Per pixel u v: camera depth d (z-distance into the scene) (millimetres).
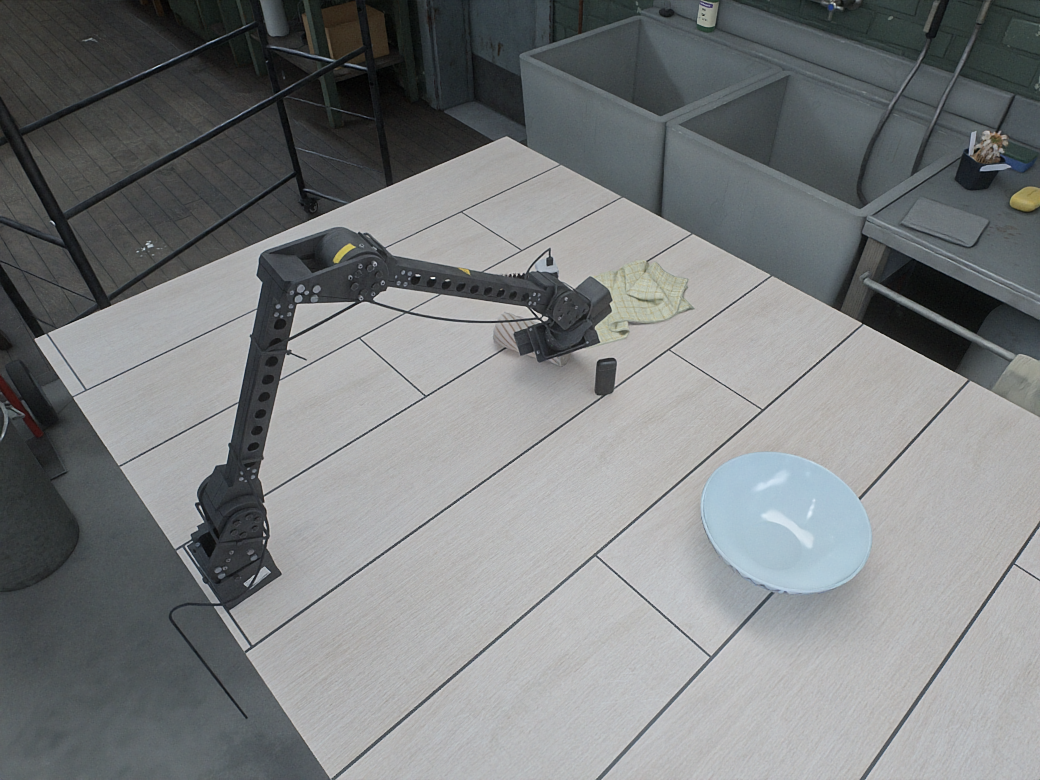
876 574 1125
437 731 961
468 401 1379
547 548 1156
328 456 1285
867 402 1380
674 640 1049
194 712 1691
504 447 1300
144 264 2909
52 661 1774
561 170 1983
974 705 985
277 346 888
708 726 966
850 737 956
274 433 1322
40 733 1656
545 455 1288
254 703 1706
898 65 1968
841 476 1257
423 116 3823
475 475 1256
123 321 1538
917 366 1449
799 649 1040
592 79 2440
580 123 2151
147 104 3919
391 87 4072
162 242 3016
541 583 1113
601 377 1350
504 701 988
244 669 1763
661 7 2464
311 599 1093
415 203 1864
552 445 1304
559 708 982
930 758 938
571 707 983
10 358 2525
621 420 1346
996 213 1610
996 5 1759
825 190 2201
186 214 3164
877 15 1977
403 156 3525
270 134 3680
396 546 1157
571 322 1219
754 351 1478
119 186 1802
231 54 4397
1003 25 1768
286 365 1446
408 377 1423
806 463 1162
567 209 1847
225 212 3175
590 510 1206
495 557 1144
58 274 2862
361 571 1126
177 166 3454
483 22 3580
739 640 1050
